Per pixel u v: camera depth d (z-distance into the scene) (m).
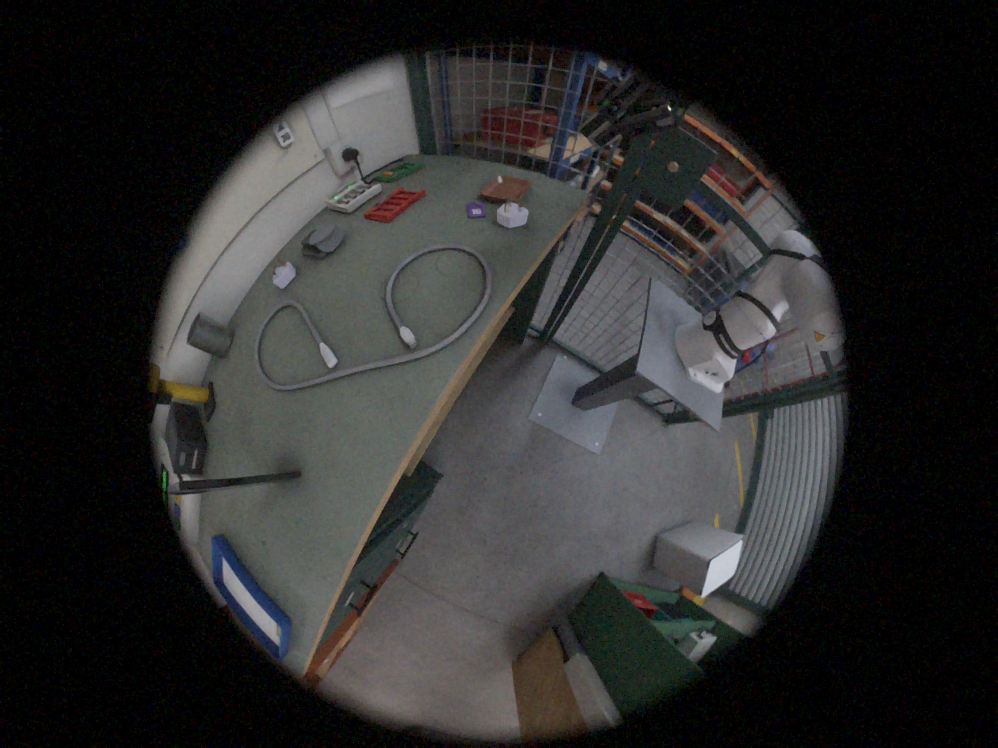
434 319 0.248
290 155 0.143
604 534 0.994
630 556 0.957
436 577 0.901
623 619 0.562
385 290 0.256
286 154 0.133
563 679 0.432
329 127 0.160
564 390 1.160
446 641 0.777
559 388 1.161
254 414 0.204
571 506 1.031
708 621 0.424
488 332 0.267
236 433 0.193
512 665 0.716
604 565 0.946
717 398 0.384
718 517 1.005
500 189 0.320
